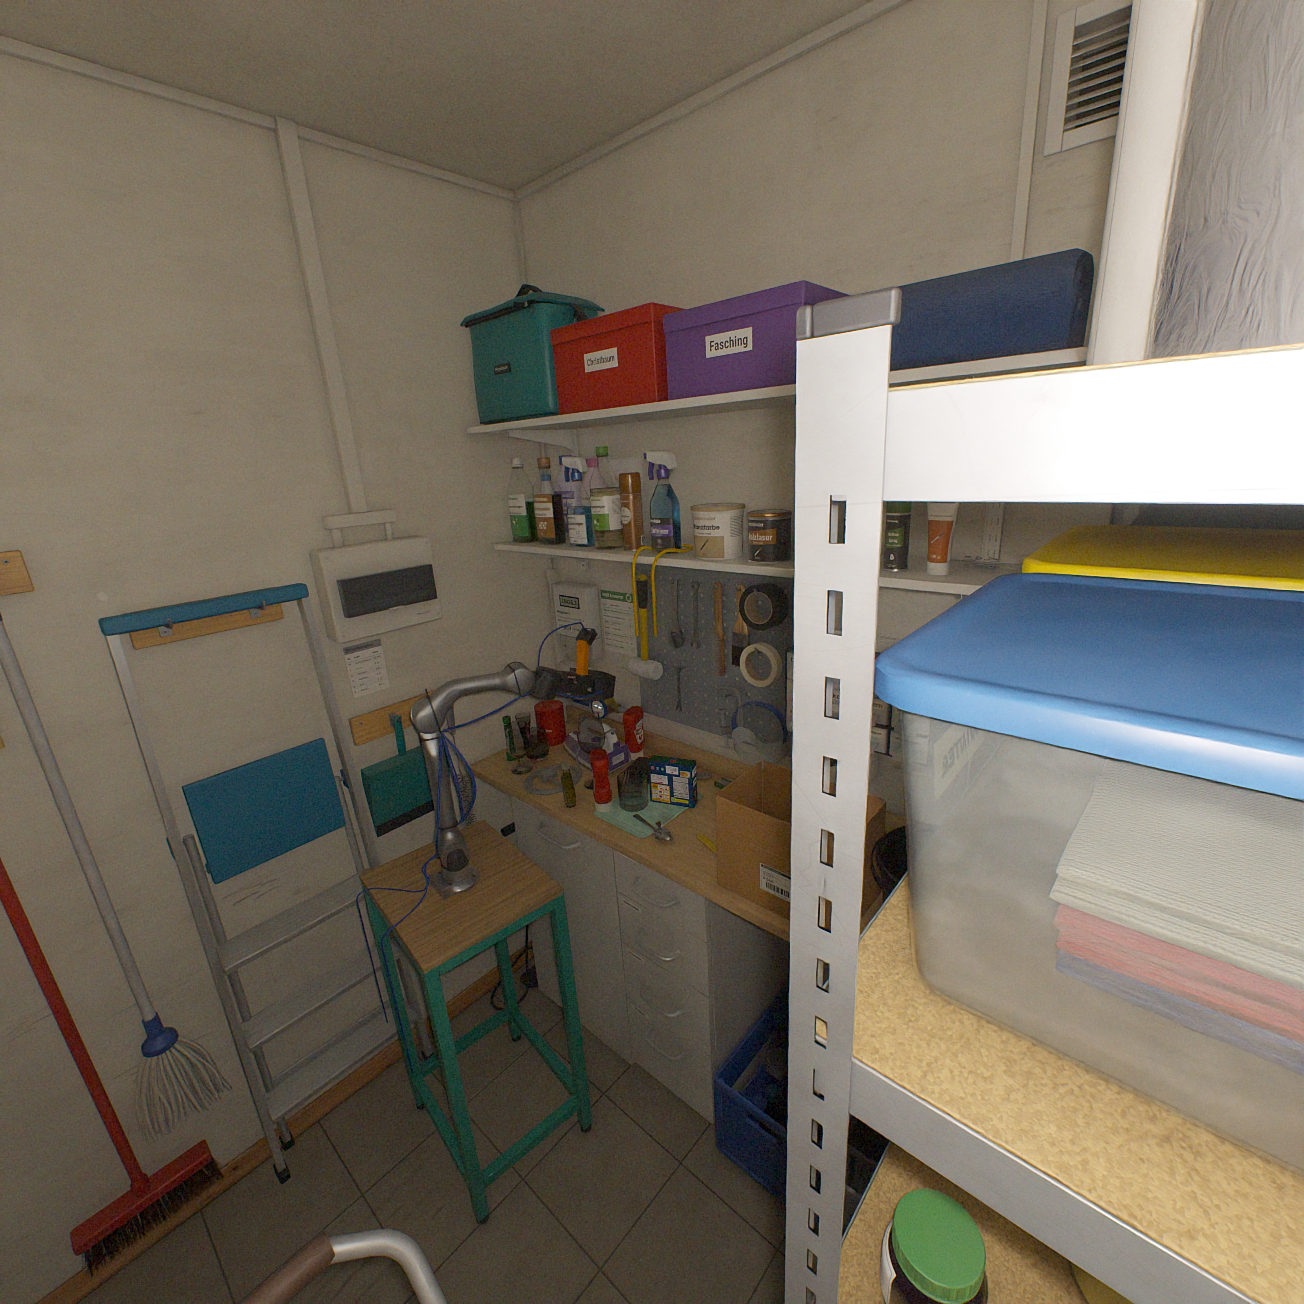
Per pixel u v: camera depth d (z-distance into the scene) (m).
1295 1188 0.248
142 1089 1.399
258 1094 1.549
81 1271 1.431
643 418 1.578
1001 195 1.068
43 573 1.209
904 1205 0.433
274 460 1.477
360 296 1.560
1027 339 0.880
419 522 1.774
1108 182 0.973
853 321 0.218
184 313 1.306
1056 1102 0.288
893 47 1.115
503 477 1.957
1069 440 0.188
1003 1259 0.465
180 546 1.367
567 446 1.908
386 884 1.548
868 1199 0.509
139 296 1.248
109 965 1.388
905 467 0.223
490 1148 1.709
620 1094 1.836
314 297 1.459
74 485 1.222
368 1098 1.866
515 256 1.864
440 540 1.831
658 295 1.589
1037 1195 0.264
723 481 1.607
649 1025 1.740
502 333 1.636
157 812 1.412
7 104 1.075
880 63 1.134
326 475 1.569
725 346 1.204
